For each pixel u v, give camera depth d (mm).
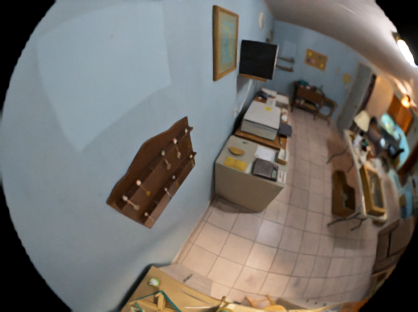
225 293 840
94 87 190
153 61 311
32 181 69
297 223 1355
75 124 175
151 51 287
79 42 102
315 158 2079
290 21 1742
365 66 1244
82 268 154
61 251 101
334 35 1256
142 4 166
